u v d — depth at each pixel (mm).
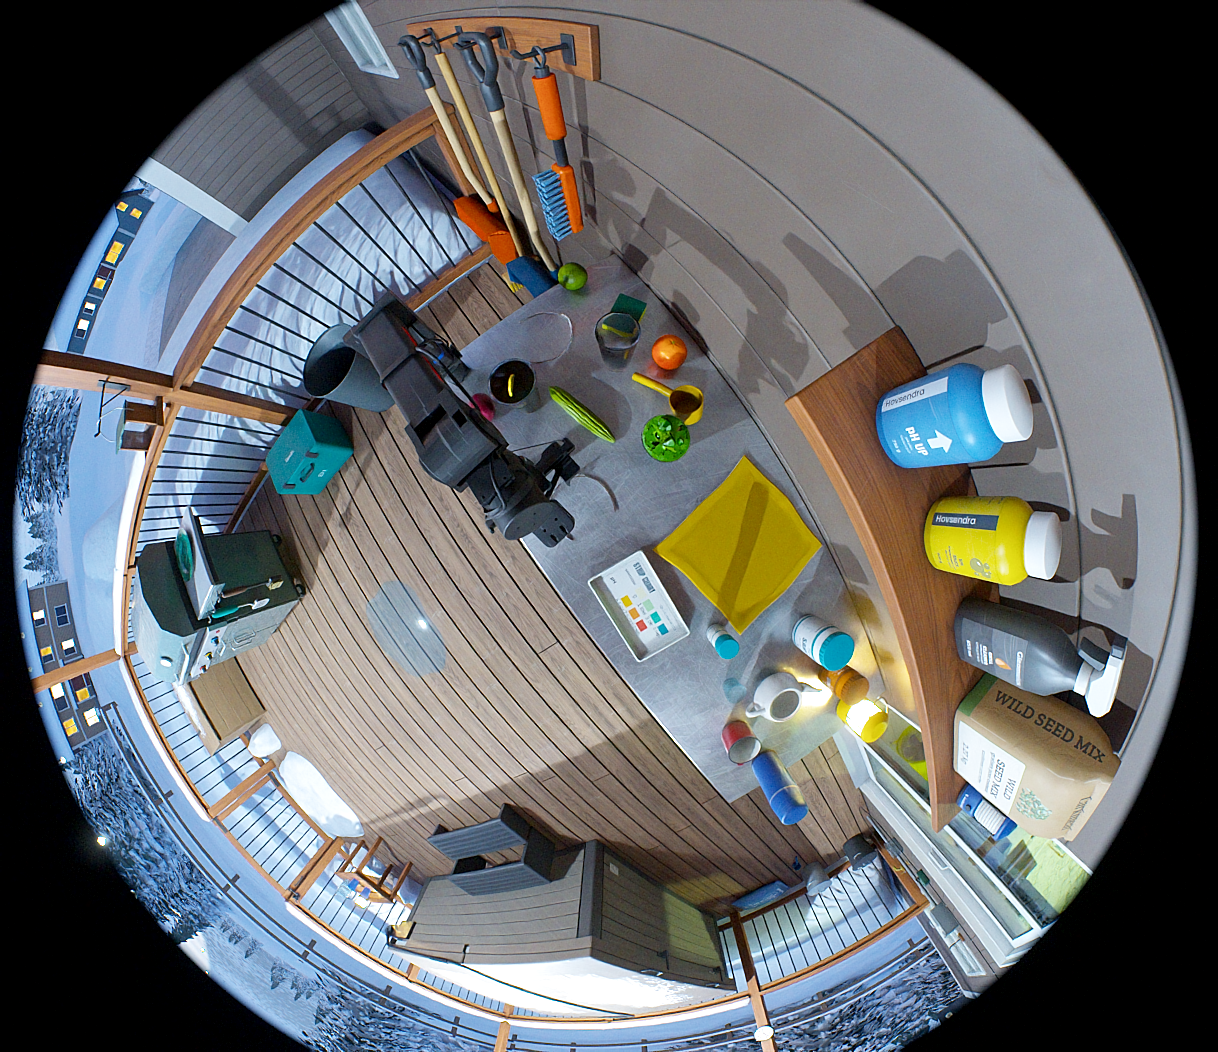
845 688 657
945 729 293
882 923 1591
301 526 1703
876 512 273
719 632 720
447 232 1288
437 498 1671
